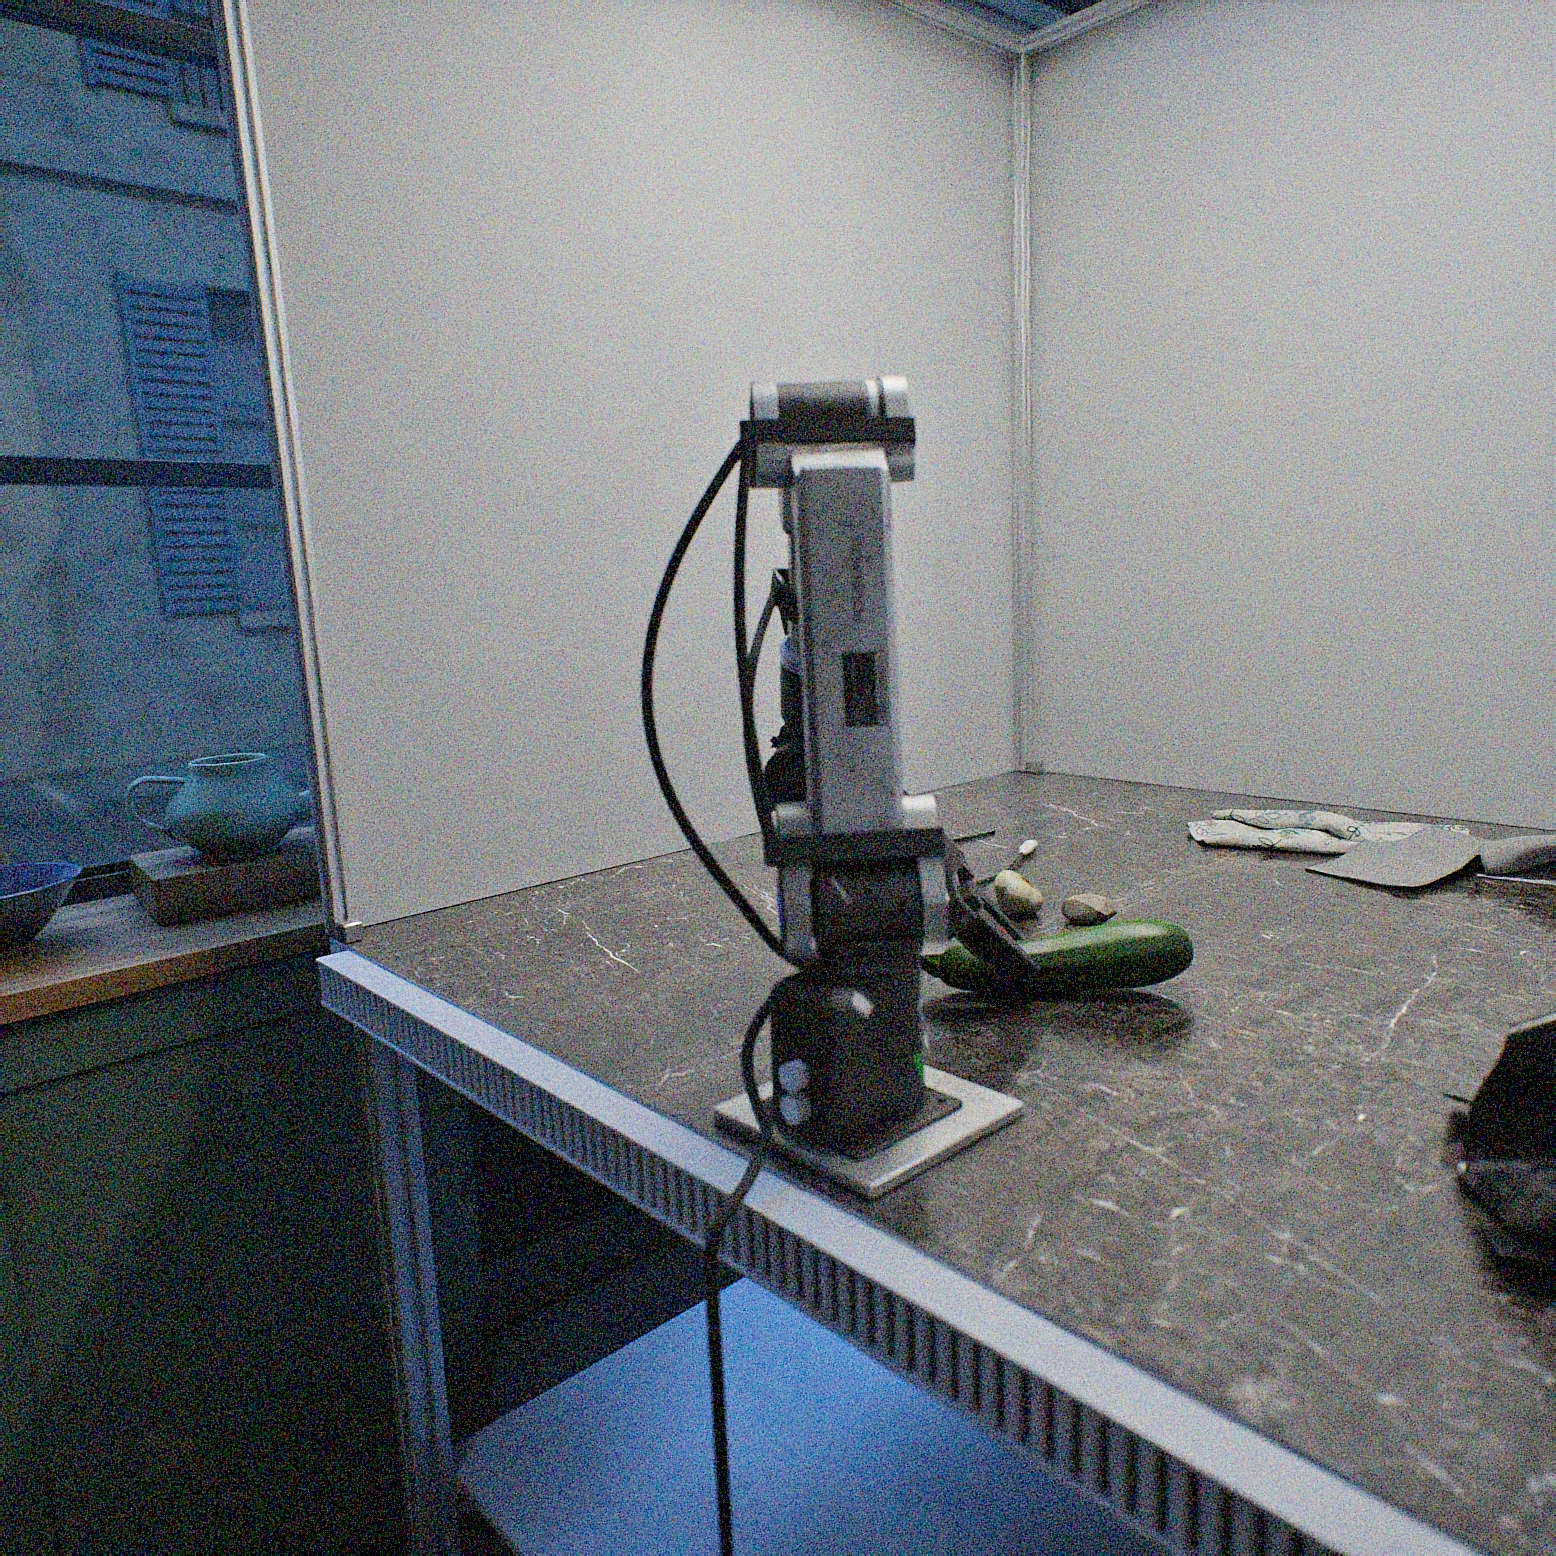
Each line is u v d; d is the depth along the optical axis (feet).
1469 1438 1.412
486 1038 2.783
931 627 5.405
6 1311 3.453
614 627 4.229
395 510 3.642
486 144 3.725
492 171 3.747
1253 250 4.752
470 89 3.673
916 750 5.422
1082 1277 1.746
